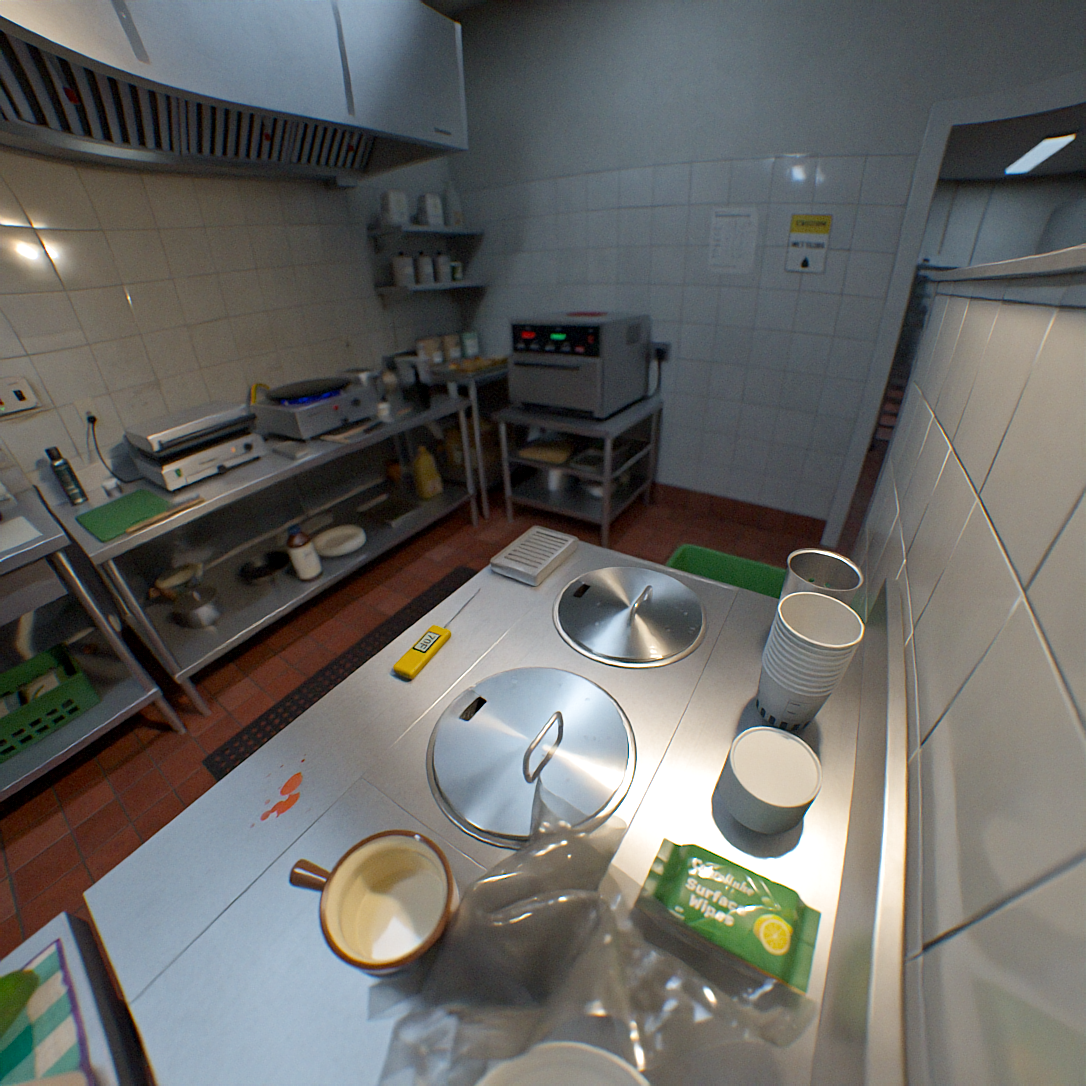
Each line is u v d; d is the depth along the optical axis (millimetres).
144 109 1274
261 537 2393
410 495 2750
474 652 698
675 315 2459
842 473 2389
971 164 4530
